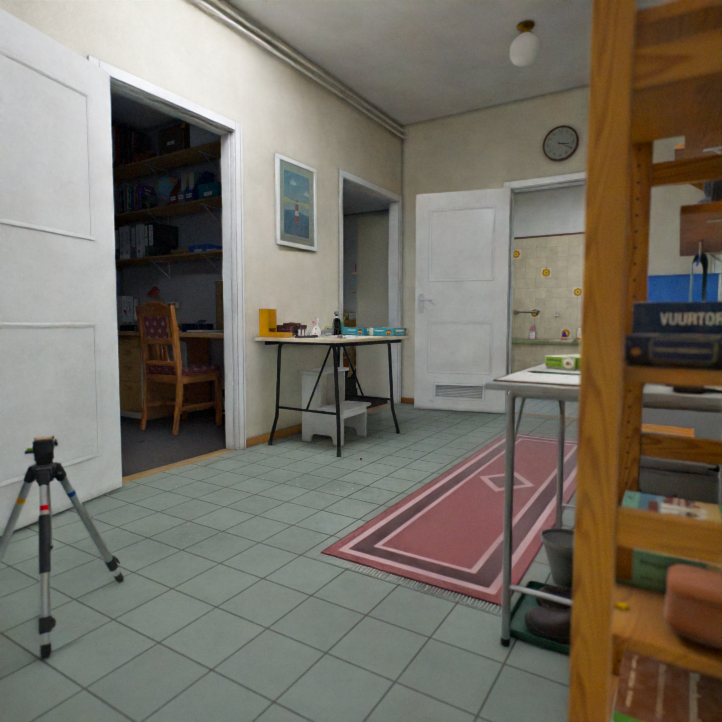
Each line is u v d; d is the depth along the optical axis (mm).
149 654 1311
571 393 1186
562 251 7514
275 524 2150
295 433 3871
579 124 4302
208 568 1767
